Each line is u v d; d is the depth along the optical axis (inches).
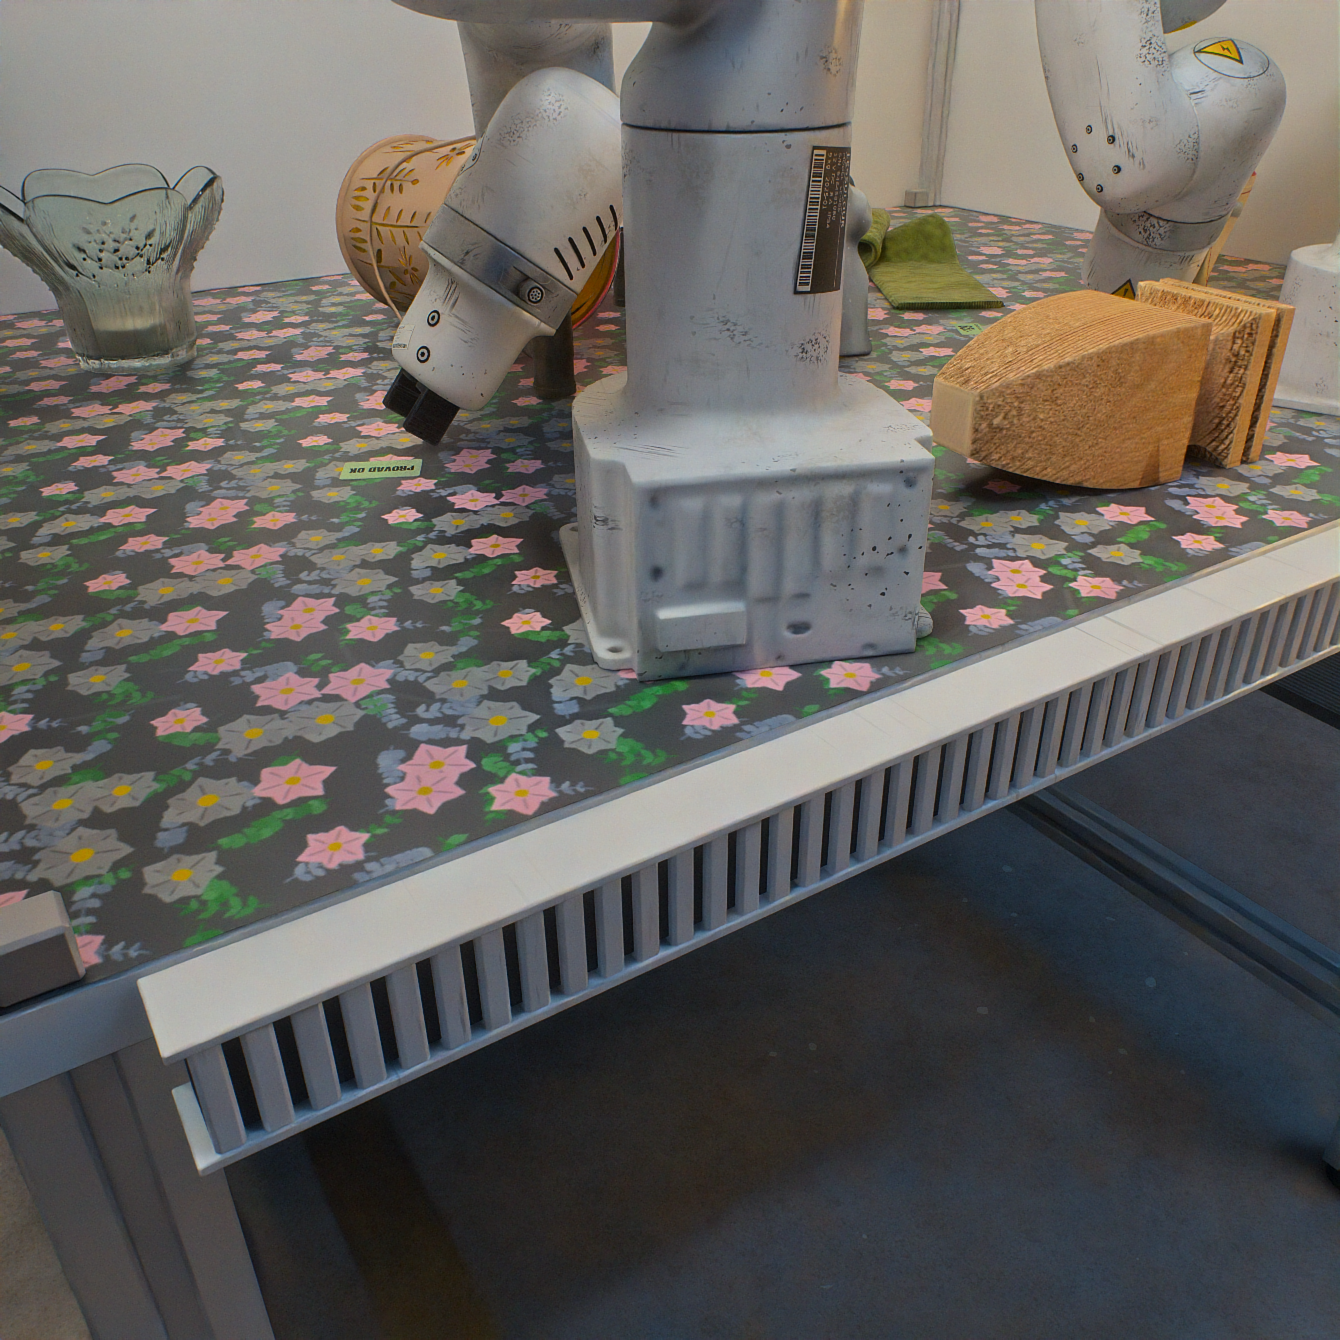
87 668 16.90
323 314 35.83
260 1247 45.17
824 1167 48.03
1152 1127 49.57
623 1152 48.74
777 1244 45.08
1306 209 39.71
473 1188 47.33
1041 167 48.16
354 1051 12.15
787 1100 50.96
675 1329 42.24
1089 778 71.63
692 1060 52.92
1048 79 27.52
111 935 12.06
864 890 62.86
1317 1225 45.57
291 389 28.95
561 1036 54.21
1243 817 68.11
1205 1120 49.86
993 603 18.44
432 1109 50.71
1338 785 70.76
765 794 14.28
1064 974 57.35
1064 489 22.64
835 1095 51.16
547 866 13.14
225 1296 14.78
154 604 18.68
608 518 16.06
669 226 15.40
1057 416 21.27
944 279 38.27
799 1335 42.01
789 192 15.05
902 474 15.62
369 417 26.95
